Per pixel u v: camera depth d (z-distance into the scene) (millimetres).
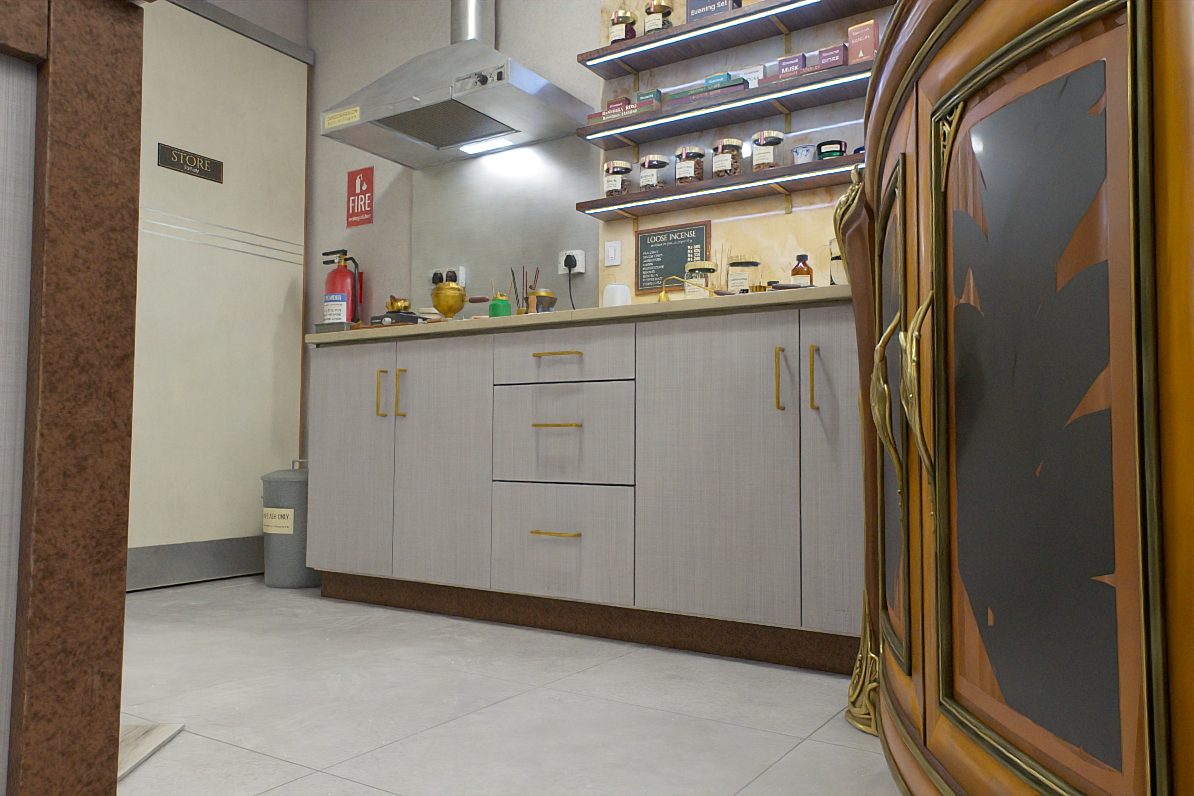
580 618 2477
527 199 3166
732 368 2185
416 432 2761
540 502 2486
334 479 2955
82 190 679
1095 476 721
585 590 2390
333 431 2969
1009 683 858
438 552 2687
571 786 1380
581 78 3068
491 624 2606
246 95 3552
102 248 690
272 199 3641
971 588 947
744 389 2165
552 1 3153
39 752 646
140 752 1503
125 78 709
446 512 2677
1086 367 734
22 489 655
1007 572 861
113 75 702
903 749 1198
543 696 1867
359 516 2882
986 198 913
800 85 2433
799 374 2094
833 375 2046
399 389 2810
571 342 2454
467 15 3070
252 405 3538
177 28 3316
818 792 1366
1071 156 759
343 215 3705
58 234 664
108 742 687
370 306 3591
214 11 3436
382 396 2851
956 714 966
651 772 1441
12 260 656
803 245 2585
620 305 2349
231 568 3444
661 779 1411
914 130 1149
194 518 3321
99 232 689
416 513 2744
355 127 3027
